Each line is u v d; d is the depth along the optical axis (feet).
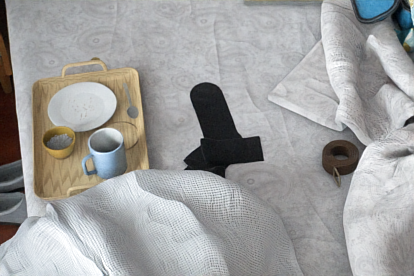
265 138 8.771
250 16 9.805
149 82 9.253
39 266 7.591
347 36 9.210
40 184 8.459
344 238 8.066
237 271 7.438
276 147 8.705
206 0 9.969
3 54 11.057
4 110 11.335
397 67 8.804
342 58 8.905
